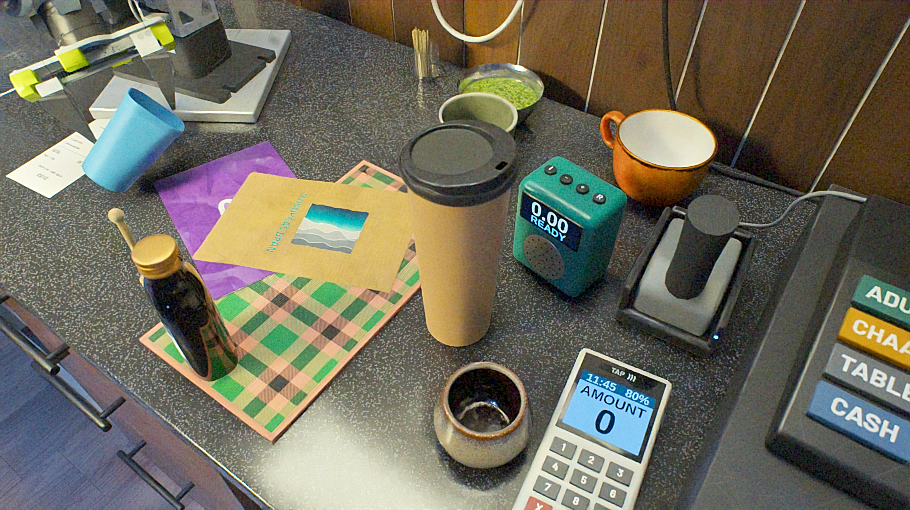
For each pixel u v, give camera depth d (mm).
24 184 708
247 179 711
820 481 374
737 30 648
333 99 824
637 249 640
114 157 638
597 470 451
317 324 571
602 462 454
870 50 588
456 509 461
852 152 657
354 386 531
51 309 588
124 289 604
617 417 476
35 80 633
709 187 705
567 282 576
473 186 400
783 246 642
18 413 1518
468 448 450
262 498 467
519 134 772
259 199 688
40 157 742
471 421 502
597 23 736
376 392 527
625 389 490
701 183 709
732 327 573
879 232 447
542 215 547
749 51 654
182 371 537
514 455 462
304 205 676
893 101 604
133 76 818
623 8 706
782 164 710
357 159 739
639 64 738
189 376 534
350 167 729
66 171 724
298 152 748
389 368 543
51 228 661
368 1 934
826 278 483
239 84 808
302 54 902
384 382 534
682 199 661
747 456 385
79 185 708
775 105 673
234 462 486
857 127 638
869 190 671
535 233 571
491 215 432
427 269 485
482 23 835
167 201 687
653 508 461
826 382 385
